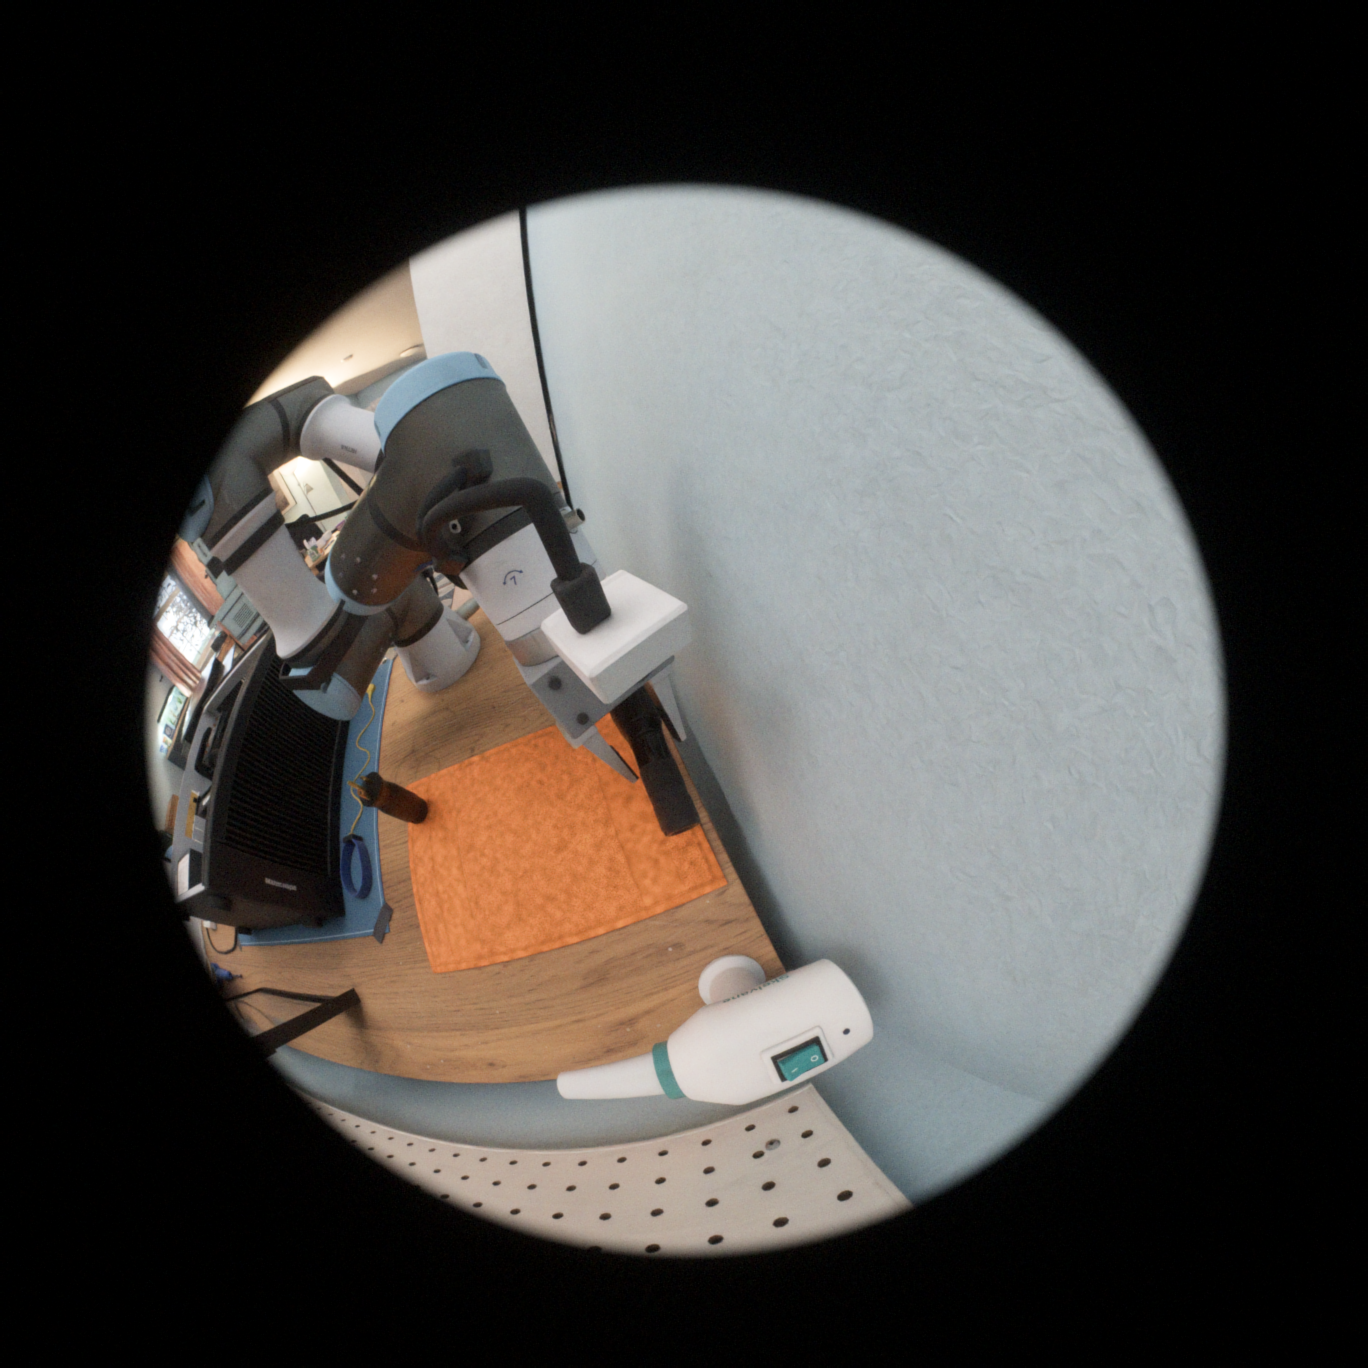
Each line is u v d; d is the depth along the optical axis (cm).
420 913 23.1
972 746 6.4
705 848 28.1
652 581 31.1
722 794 36.3
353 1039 12.3
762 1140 6.5
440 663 35.2
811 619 11.3
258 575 8.4
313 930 18.5
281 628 12.6
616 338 12.9
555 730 34.1
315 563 101.5
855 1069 11.0
